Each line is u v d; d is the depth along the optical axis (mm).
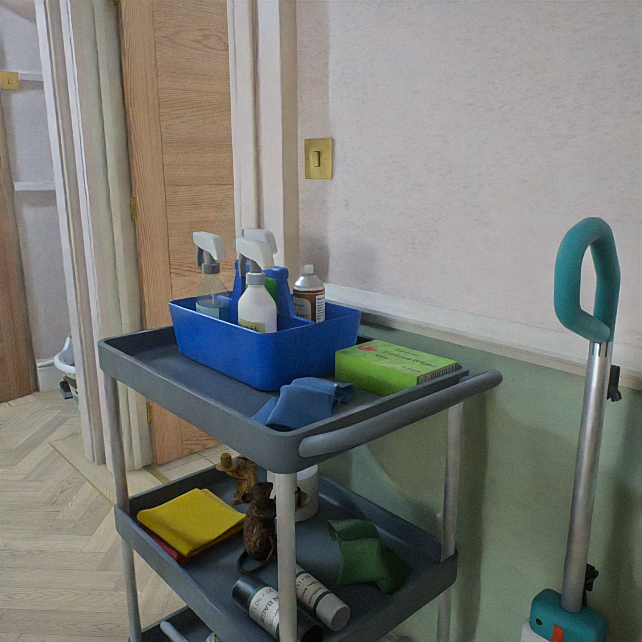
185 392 921
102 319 2323
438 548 1141
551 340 960
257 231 1224
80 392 2556
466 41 996
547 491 1025
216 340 1099
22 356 3291
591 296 912
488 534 1135
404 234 1165
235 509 1332
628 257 862
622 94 832
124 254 2334
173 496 1363
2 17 2963
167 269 2412
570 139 896
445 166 1068
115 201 2260
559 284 670
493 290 1038
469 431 1128
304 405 863
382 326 1250
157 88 2251
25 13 3026
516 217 982
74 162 2276
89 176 2192
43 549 2008
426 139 1089
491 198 1011
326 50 1237
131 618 1326
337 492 1343
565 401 973
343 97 1223
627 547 936
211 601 986
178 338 1216
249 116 1462
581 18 855
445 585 1085
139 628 1342
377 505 1263
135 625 1332
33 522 2161
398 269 1191
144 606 1746
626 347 879
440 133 1064
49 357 3412
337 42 1210
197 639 1413
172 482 1358
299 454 775
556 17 881
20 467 2557
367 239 1240
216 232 2523
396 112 1129
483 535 1144
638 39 806
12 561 1947
